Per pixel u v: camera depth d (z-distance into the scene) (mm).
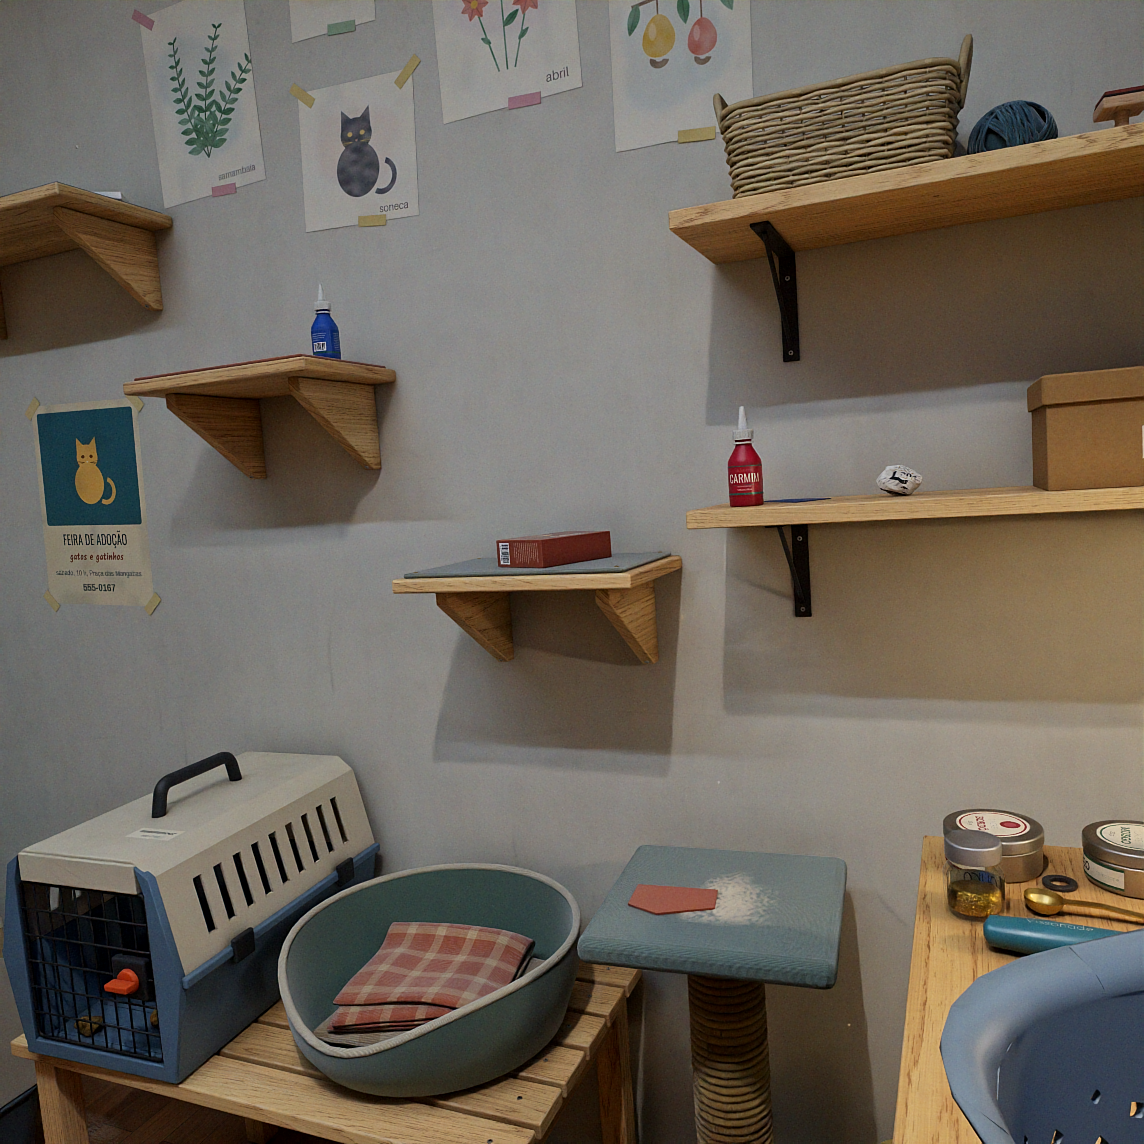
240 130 1419
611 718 1290
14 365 1672
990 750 1101
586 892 1337
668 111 1162
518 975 1183
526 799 1358
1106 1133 210
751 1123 1047
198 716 1595
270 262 1426
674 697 1250
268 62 1386
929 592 1107
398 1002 1111
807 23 1088
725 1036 1035
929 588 1107
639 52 1167
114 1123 1640
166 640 1603
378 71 1315
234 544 1519
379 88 1317
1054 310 1023
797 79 1099
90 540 1646
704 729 1238
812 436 1140
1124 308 997
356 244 1362
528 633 1325
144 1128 1621
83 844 1144
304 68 1362
